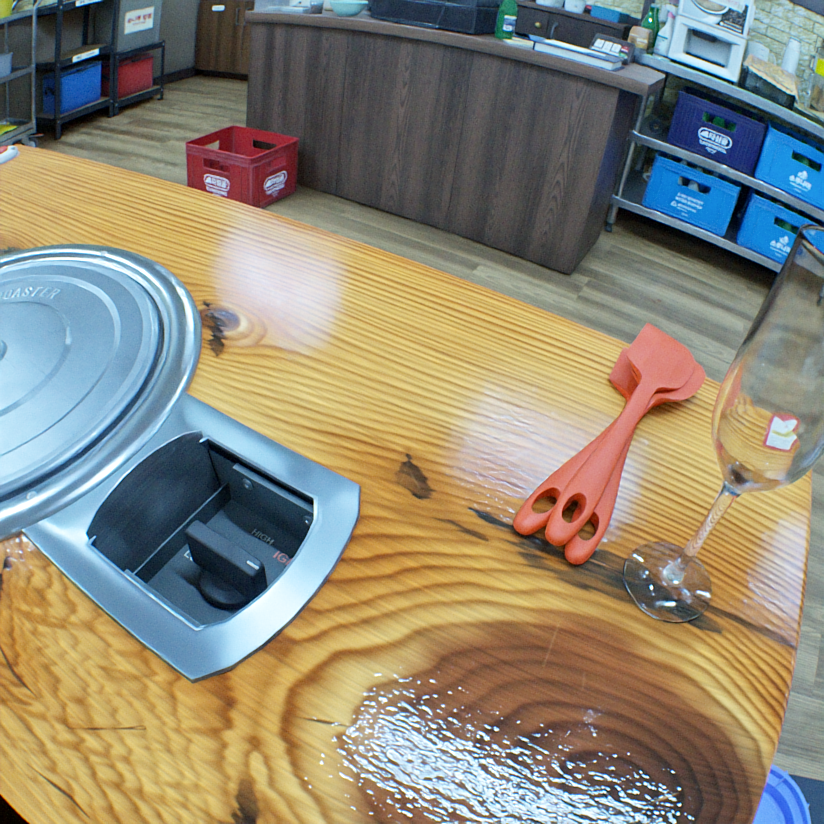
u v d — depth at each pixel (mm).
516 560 338
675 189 2282
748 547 362
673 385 445
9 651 234
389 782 233
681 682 285
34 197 626
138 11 2898
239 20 3600
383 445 392
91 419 363
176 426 374
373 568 322
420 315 511
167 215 602
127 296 472
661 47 2112
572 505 374
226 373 424
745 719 266
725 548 360
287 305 497
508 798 232
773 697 276
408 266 571
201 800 207
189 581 344
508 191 2065
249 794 216
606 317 1971
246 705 251
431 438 403
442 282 557
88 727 219
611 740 258
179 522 365
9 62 2158
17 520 291
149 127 3008
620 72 1692
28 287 471
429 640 293
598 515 359
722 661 296
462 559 334
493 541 346
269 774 226
